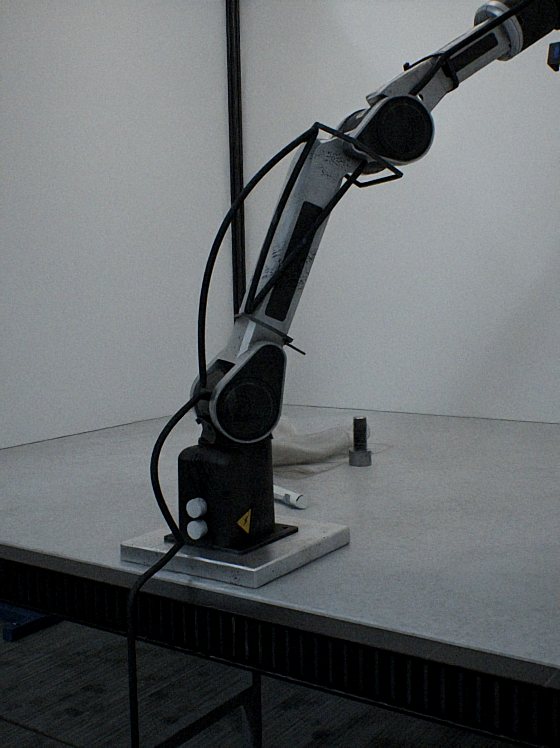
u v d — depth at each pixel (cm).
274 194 181.1
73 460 130.0
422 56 160.8
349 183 81.7
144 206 164.2
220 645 71.4
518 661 59.9
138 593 75.4
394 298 168.3
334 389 177.4
